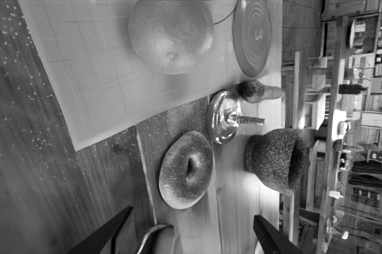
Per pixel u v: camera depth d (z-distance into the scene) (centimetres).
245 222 46.9
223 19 31.6
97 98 19.1
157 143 25.2
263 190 52.7
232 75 35.4
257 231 12.3
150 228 24.1
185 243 31.6
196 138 27.3
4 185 15.0
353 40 228.4
